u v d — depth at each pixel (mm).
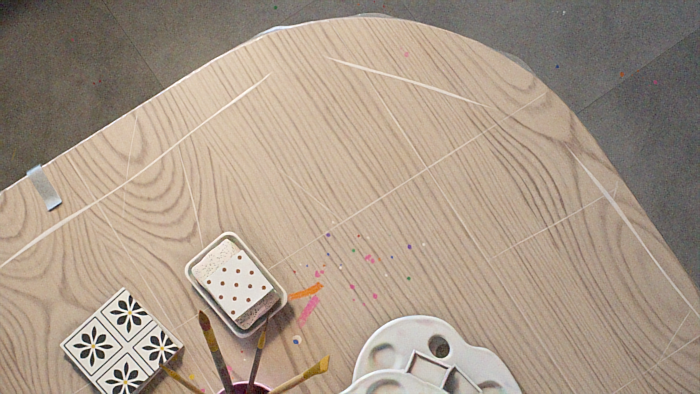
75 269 1017
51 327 1009
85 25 1824
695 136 1808
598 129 1808
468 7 1836
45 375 1002
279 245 1022
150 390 1002
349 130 1039
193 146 1035
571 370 1008
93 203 1025
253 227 1025
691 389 1007
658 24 1835
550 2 1839
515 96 1046
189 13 1829
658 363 1010
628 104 1814
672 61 1826
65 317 1010
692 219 1787
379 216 1027
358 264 1021
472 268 1021
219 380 1003
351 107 1043
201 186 1030
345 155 1036
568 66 1823
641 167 1799
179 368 1005
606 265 1023
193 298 1014
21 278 1015
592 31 1832
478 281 1020
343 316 1013
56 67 1813
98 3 1830
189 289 1015
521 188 1033
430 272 1020
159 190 1028
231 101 1041
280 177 1032
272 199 1029
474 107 1044
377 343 992
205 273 987
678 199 1792
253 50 1050
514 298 1017
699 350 1012
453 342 993
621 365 1010
